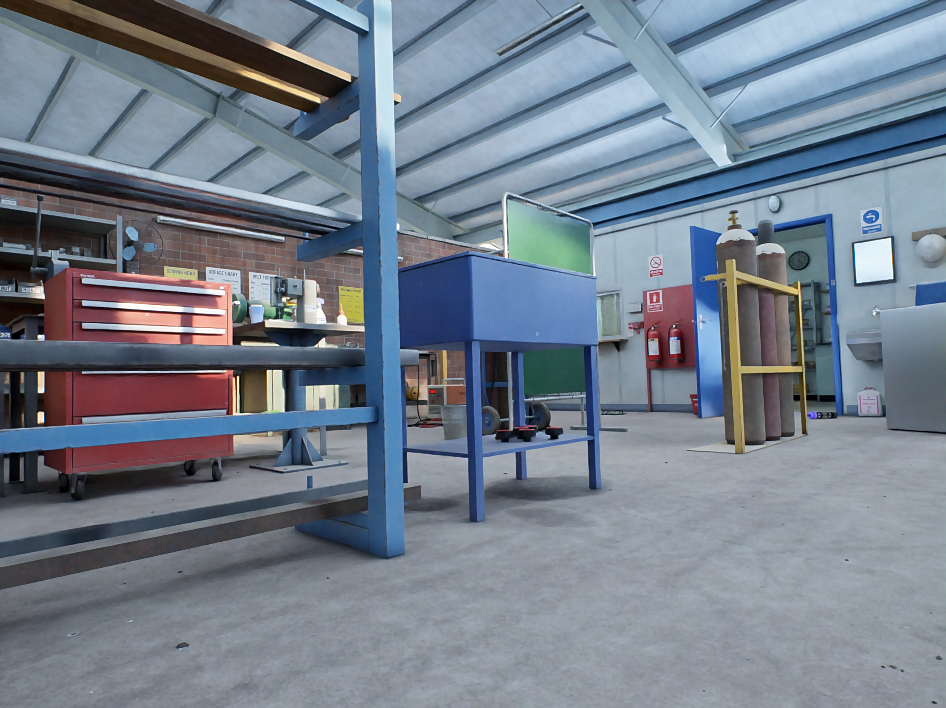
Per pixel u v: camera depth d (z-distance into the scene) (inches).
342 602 46.95
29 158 45.94
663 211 285.75
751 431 140.08
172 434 45.54
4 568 41.20
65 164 45.00
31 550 48.14
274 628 42.31
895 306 219.80
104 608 47.38
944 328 154.85
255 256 237.94
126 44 55.97
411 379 293.17
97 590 51.76
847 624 40.19
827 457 118.40
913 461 110.20
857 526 65.34
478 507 72.51
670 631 39.82
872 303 224.97
